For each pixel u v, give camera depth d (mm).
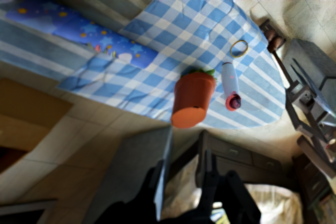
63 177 1216
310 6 1695
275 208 1783
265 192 1758
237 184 154
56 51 312
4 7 267
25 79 954
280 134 2204
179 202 1196
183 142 1574
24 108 905
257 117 610
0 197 1091
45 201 1201
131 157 1193
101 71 352
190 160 1508
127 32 349
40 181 1161
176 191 1237
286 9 1579
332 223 2087
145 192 136
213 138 1668
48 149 1117
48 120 952
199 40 421
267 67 551
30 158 1090
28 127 853
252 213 130
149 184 146
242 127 594
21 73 938
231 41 461
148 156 1214
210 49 442
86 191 1326
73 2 300
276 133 2159
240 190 148
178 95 359
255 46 500
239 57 490
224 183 159
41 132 880
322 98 859
